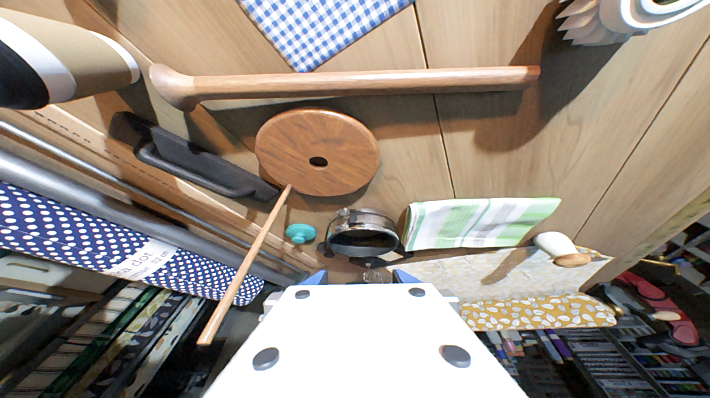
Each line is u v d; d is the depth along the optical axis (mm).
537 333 2040
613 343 2844
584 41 150
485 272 575
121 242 298
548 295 700
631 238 417
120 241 297
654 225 378
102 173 272
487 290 713
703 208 336
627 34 139
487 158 258
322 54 172
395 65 179
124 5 150
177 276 350
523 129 226
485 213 329
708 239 1323
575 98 199
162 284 344
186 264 360
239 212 355
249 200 328
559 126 223
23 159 234
